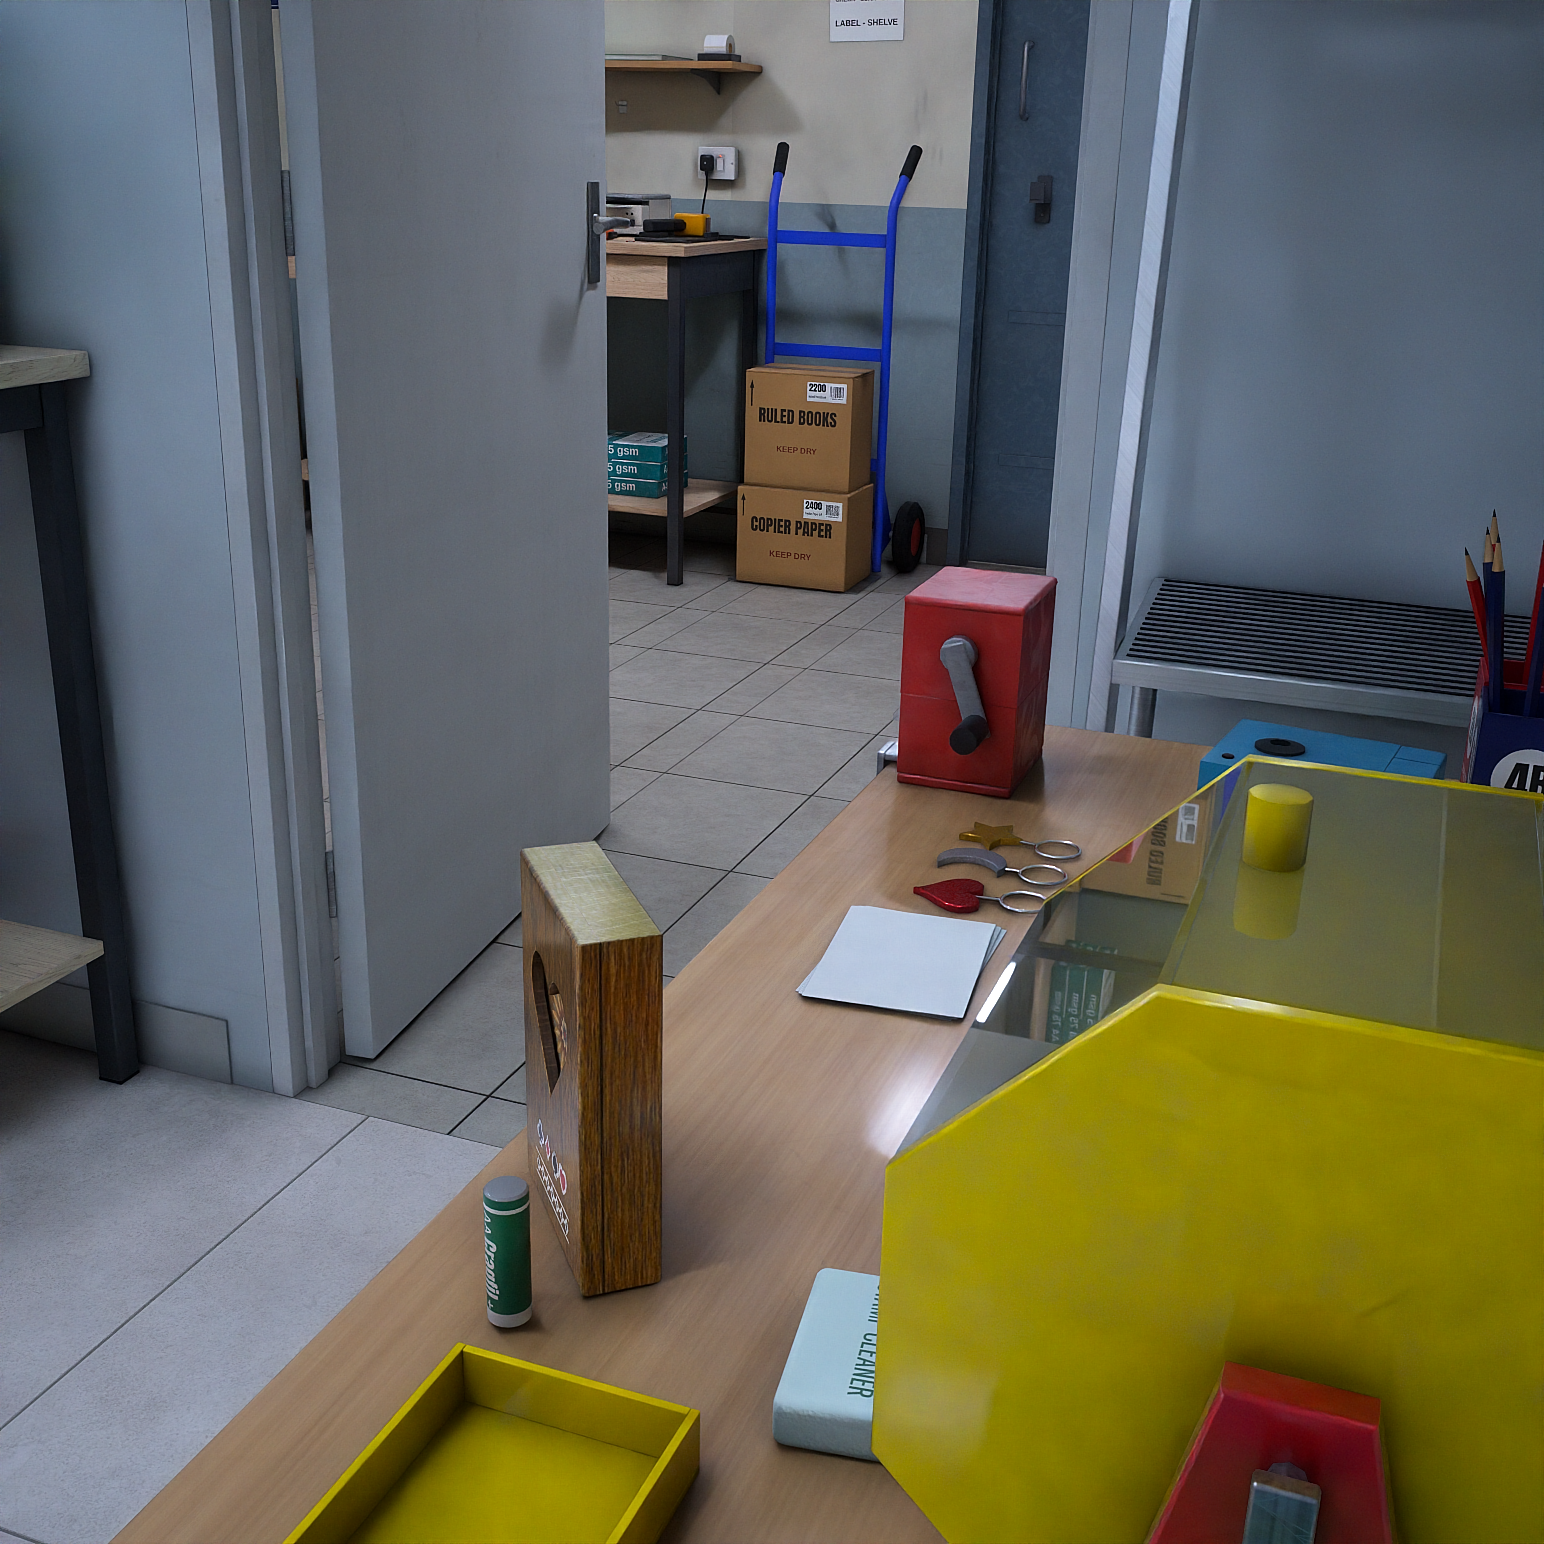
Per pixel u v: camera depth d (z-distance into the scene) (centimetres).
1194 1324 33.8
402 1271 59.6
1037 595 104.5
